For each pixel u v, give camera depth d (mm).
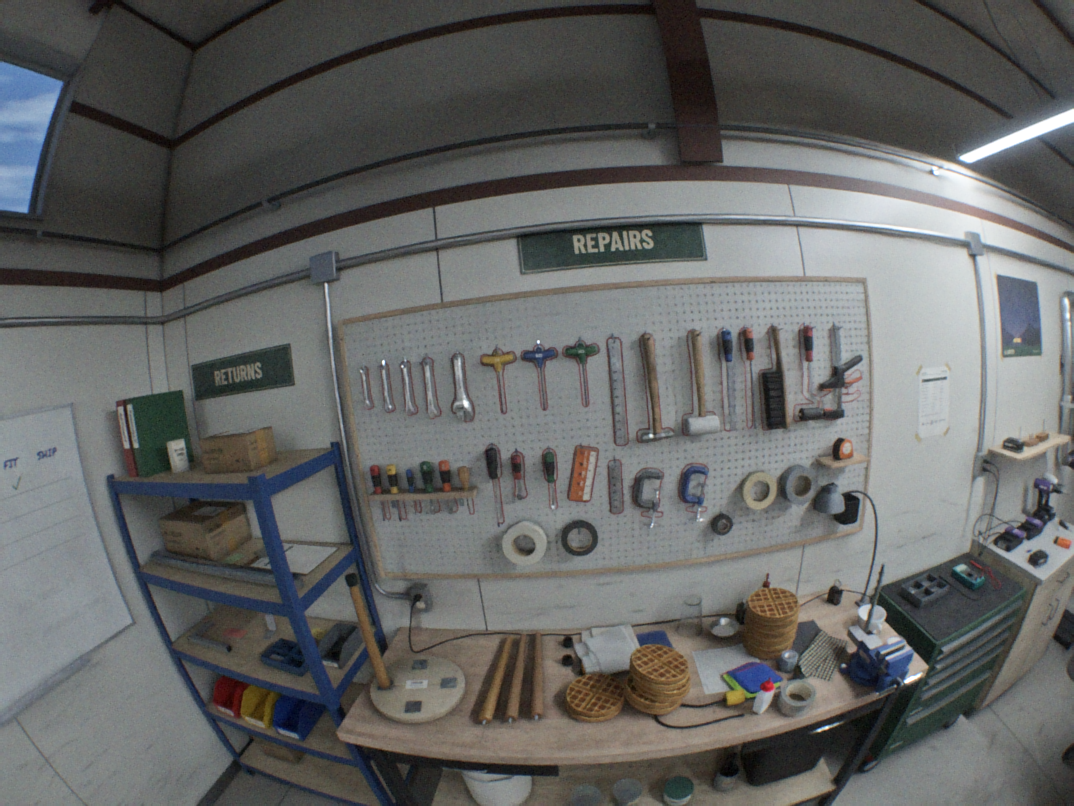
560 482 1335
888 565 1252
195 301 1444
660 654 1056
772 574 1320
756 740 829
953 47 758
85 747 579
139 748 833
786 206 1139
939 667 771
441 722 997
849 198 1092
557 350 1278
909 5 766
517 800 1162
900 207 1056
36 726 411
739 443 1249
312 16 1204
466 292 1312
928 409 1149
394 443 1383
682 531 1311
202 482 1022
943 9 657
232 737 1385
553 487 1340
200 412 1511
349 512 1443
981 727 687
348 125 1274
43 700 507
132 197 1197
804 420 1170
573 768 1348
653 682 945
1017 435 1063
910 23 809
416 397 1352
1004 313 1007
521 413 1319
